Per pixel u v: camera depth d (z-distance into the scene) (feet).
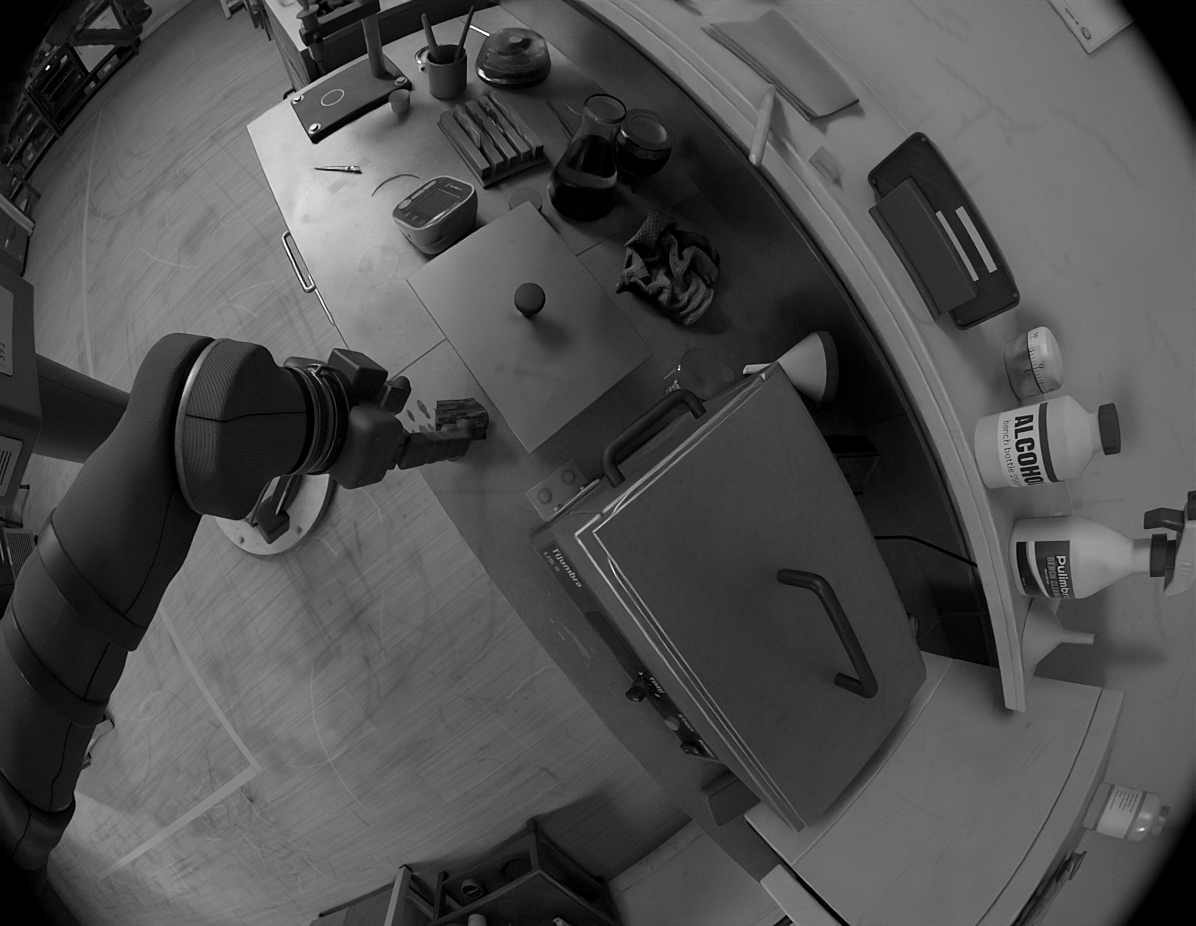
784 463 0.969
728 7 0.895
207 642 3.557
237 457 0.508
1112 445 0.433
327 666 3.885
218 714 3.461
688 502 0.912
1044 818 0.501
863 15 0.777
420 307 1.688
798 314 2.012
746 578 0.922
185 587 3.560
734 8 0.901
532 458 1.719
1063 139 0.451
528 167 1.833
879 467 2.071
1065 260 0.701
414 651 4.105
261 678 3.681
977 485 0.810
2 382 0.447
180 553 0.469
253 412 0.539
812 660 0.939
